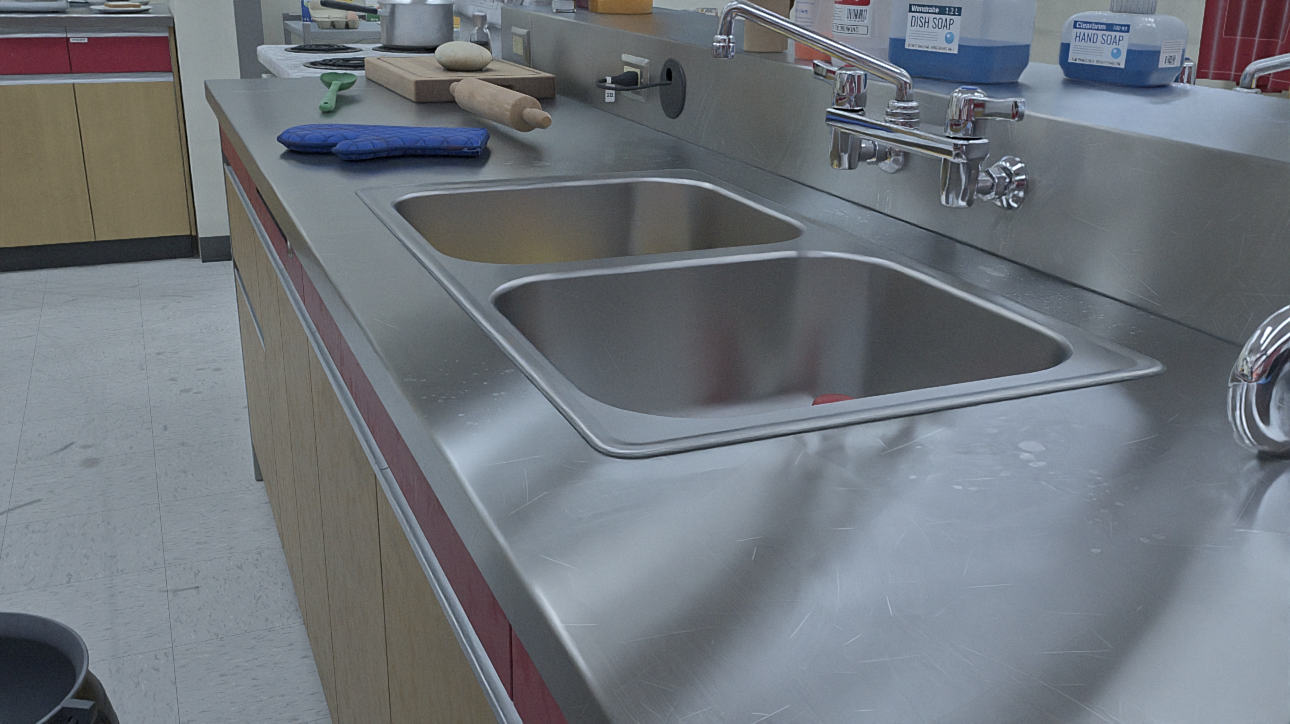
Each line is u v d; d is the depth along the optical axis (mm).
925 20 1346
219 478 2746
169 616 2191
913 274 1118
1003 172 1141
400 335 911
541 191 1478
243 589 2287
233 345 3626
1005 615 548
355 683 1424
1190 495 674
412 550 961
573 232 1510
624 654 512
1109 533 628
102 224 4369
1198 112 1139
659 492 662
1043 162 1110
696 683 493
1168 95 1268
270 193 1454
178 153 4393
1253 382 693
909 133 1161
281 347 1787
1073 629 538
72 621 2168
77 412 3100
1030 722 473
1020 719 475
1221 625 544
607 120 2009
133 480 2726
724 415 1191
